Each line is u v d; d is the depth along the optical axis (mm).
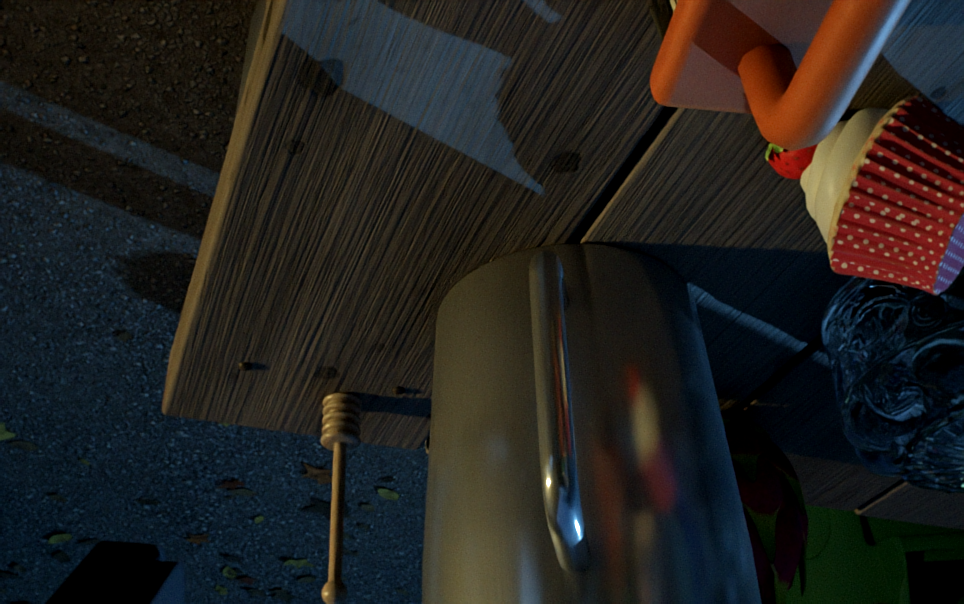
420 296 517
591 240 485
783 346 564
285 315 526
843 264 409
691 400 455
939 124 390
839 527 1507
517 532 411
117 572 93
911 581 1459
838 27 280
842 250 400
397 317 531
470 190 455
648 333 463
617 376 444
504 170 445
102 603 88
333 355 557
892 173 383
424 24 381
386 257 491
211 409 599
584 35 388
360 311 525
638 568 397
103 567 93
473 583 412
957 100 421
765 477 563
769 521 552
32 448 2343
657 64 354
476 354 469
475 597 408
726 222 478
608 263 479
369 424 618
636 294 474
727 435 579
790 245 493
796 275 512
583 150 437
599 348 451
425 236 479
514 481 423
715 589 405
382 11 376
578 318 459
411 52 392
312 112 415
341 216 466
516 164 443
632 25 385
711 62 343
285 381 577
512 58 396
